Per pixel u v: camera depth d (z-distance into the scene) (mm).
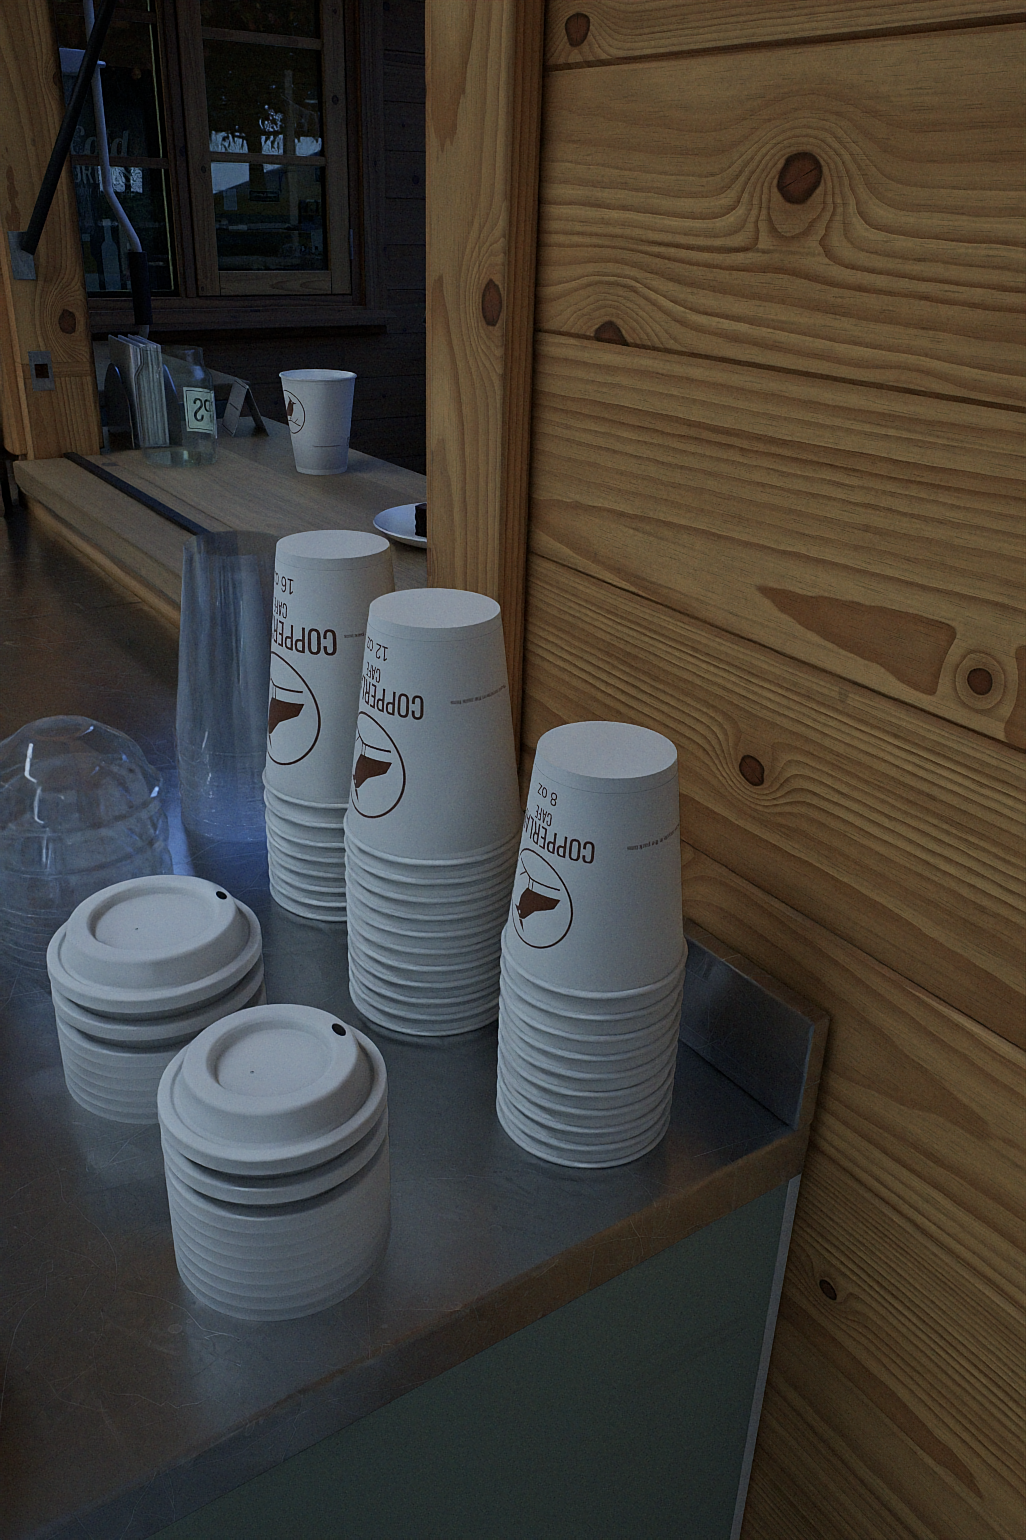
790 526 483
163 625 1146
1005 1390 489
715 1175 517
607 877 464
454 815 549
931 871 462
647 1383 552
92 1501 380
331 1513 453
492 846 565
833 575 470
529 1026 501
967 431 408
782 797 520
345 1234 440
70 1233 477
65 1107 542
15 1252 467
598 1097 500
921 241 406
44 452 1447
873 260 424
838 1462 590
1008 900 436
